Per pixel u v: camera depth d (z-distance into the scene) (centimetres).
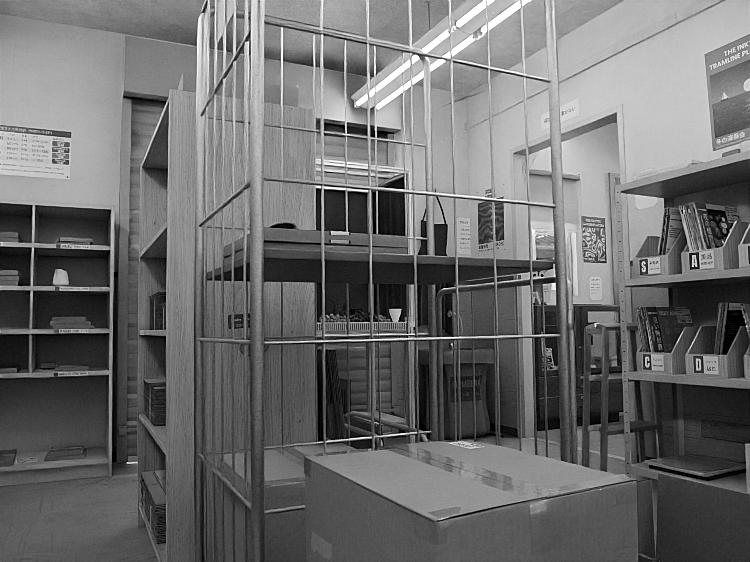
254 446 107.5
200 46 165.7
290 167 192.0
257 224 110.2
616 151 577.0
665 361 284.3
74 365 343.0
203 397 160.7
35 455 340.9
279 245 125.5
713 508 112.9
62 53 373.2
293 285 189.8
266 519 119.7
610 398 489.0
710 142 306.6
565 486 72.5
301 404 188.4
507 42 411.5
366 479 77.8
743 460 287.8
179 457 171.7
